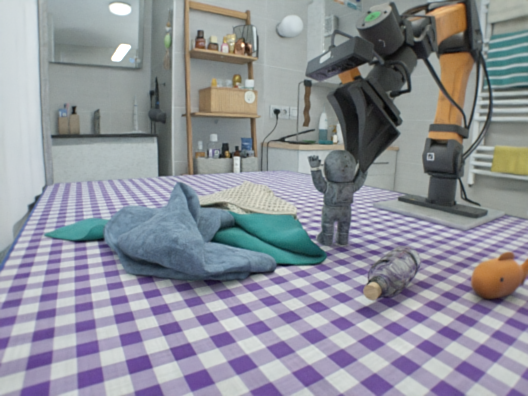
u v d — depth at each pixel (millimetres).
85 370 194
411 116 2095
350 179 436
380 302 299
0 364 191
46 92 857
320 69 443
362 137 432
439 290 319
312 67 464
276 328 257
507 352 215
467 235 510
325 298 308
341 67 411
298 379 198
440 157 625
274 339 242
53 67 1754
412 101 2076
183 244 322
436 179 655
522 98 1496
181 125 1730
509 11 1417
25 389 173
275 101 2040
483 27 1547
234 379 197
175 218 369
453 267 378
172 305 286
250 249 406
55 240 436
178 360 213
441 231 533
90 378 187
